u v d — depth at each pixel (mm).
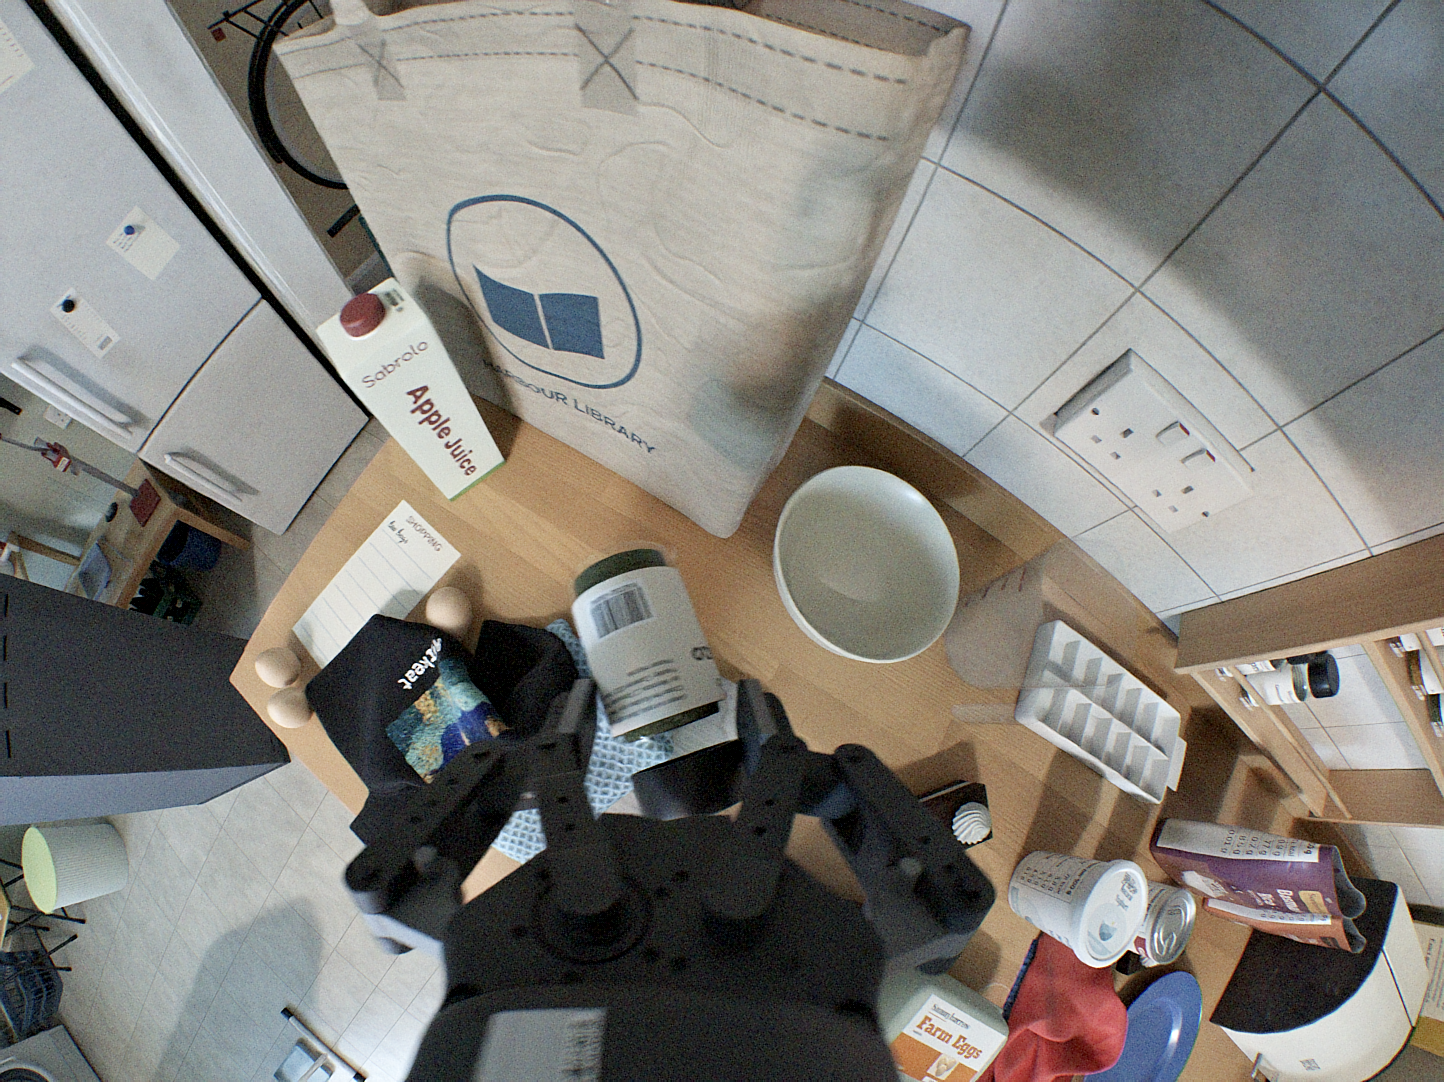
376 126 181
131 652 873
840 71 73
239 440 1139
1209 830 231
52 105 273
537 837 343
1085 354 211
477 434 407
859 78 72
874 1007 52
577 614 174
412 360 295
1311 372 86
